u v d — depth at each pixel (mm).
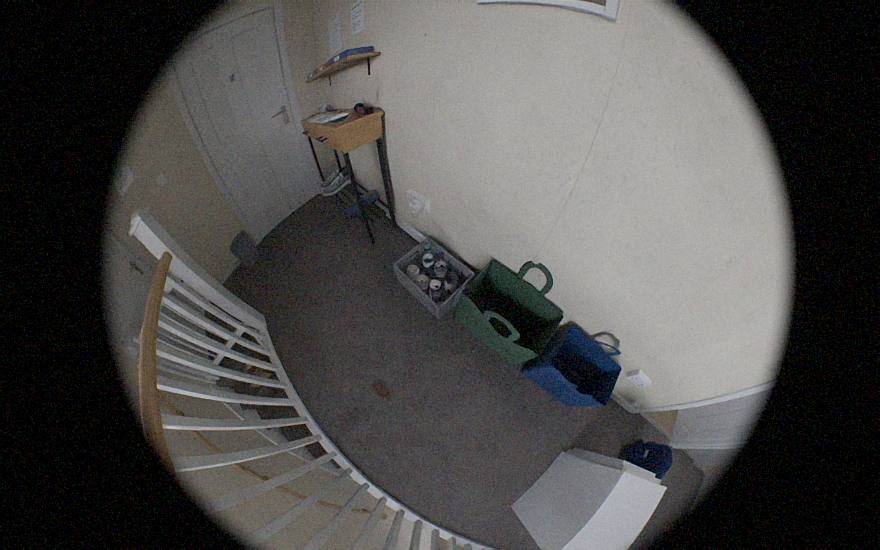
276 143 940
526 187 551
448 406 804
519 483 503
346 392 794
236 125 518
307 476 611
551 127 362
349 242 1317
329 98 927
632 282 416
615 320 536
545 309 800
